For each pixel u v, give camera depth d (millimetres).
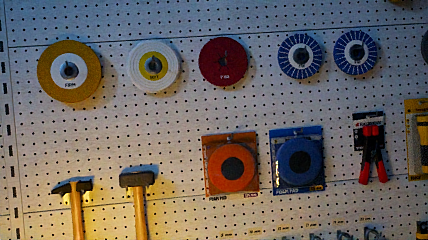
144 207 1318
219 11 1339
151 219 1321
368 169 1376
